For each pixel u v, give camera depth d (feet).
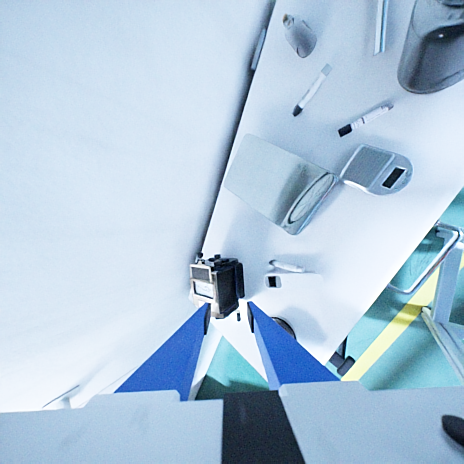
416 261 2.419
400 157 0.980
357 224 1.165
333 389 0.186
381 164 1.027
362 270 1.172
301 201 1.206
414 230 1.007
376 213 1.101
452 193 0.916
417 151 0.971
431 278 2.345
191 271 1.610
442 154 0.918
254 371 4.291
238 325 1.870
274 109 1.424
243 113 1.605
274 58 1.387
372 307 2.763
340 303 1.269
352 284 1.213
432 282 2.343
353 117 1.125
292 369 0.227
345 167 1.135
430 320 2.099
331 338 1.327
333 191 1.230
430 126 0.934
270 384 0.249
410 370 2.562
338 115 1.171
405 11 0.949
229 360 4.771
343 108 1.152
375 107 1.057
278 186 1.294
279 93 1.389
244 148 1.436
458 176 0.895
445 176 0.919
